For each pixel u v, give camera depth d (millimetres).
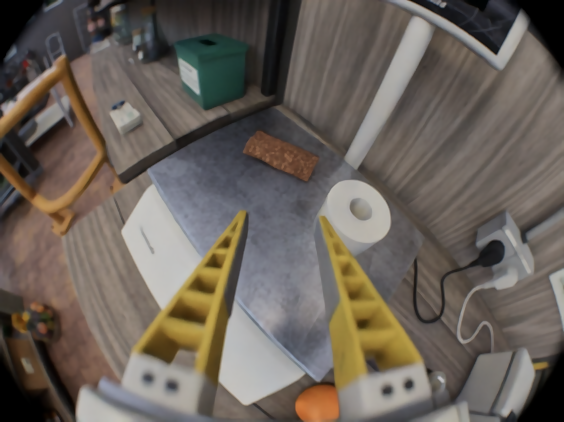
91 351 723
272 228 221
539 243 158
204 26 506
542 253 153
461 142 236
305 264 206
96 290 235
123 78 545
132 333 220
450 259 352
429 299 304
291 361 174
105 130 401
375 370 246
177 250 218
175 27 624
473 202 264
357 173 277
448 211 319
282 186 248
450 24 87
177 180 233
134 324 228
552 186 115
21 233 885
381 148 373
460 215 299
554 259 127
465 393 182
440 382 176
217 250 89
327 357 163
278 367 172
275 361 174
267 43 387
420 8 96
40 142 1407
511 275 187
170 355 58
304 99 445
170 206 216
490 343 253
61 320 739
